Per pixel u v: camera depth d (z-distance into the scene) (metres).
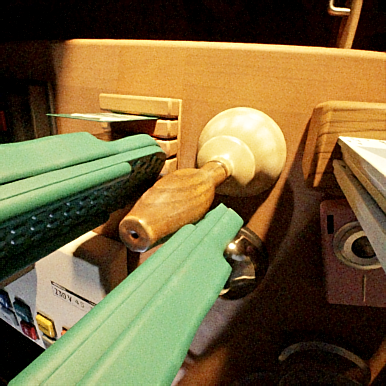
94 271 0.265
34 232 0.053
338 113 0.112
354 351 0.222
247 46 0.177
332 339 0.230
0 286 0.269
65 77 0.251
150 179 0.090
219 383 0.337
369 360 0.228
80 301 0.302
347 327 0.225
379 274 0.175
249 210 0.222
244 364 0.301
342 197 0.187
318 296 0.226
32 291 0.351
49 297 0.334
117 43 0.215
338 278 0.188
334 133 0.115
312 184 0.128
